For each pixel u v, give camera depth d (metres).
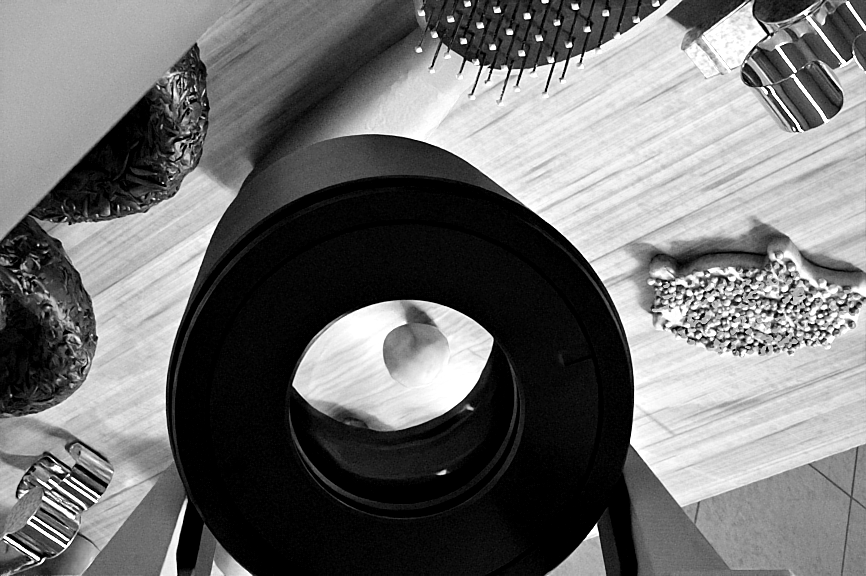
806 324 0.526
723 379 0.567
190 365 0.207
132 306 0.613
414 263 0.207
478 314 0.209
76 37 0.052
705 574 0.186
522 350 0.210
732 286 0.519
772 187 0.495
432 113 0.476
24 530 0.675
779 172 0.490
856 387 0.554
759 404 0.572
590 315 0.210
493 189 0.219
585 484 0.213
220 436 0.209
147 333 0.623
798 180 0.491
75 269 0.573
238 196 0.283
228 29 0.498
